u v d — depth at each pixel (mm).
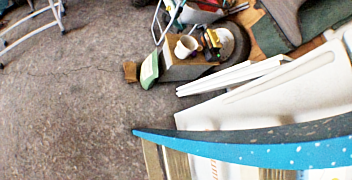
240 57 954
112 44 1088
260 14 800
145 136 576
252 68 422
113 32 1129
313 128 92
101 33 1082
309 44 482
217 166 520
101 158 779
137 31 1224
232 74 549
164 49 871
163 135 401
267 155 114
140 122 969
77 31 997
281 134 129
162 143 396
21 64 676
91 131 817
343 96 93
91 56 985
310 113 174
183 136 325
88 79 922
